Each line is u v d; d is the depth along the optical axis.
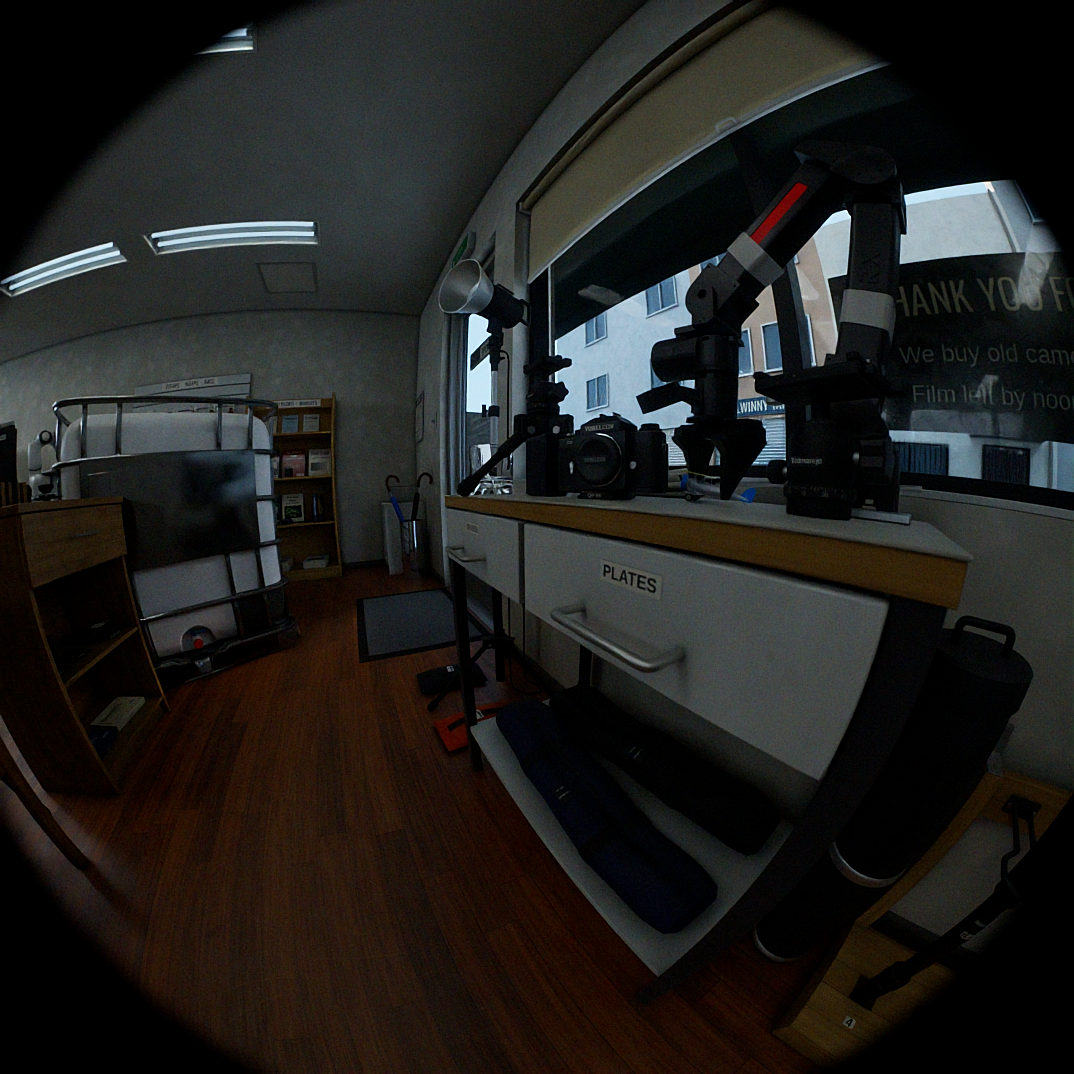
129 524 0.681
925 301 0.226
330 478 2.695
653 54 0.272
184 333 1.656
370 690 1.097
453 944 0.318
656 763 0.526
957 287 0.170
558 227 0.896
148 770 0.450
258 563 1.190
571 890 0.439
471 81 0.533
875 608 0.094
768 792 0.456
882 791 0.190
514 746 0.620
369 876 0.426
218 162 0.508
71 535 0.357
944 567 0.071
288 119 0.474
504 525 0.395
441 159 0.983
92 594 0.524
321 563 2.532
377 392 2.772
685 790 0.462
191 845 0.331
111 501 0.526
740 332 0.337
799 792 0.402
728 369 0.328
